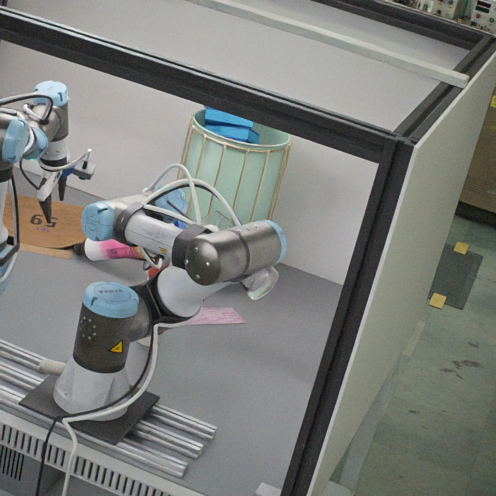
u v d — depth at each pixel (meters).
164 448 2.003
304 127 1.664
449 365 4.074
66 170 2.282
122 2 2.711
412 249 2.002
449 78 1.972
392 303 1.996
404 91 2.558
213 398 2.183
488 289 4.744
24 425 1.973
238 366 2.309
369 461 3.420
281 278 2.710
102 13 2.736
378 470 3.388
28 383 2.061
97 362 1.957
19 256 2.516
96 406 1.973
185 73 1.694
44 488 2.557
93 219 1.924
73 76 2.812
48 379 2.063
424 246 2.192
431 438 3.611
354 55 2.570
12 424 1.968
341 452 2.067
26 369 2.125
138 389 2.102
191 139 2.492
